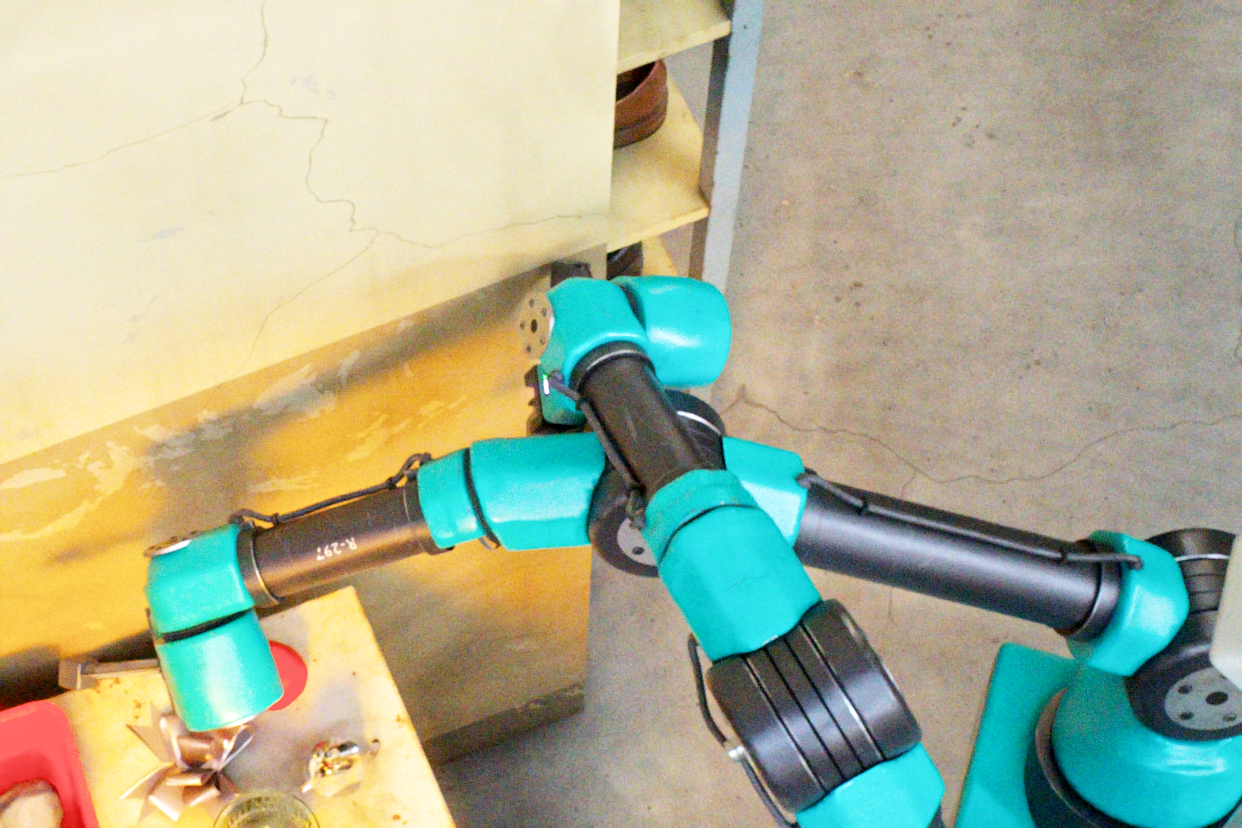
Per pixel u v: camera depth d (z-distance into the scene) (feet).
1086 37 11.696
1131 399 10.924
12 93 5.608
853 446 10.929
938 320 11.149
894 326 11.153
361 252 6.726
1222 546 6.971
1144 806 7.144
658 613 10.677
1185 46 11.637
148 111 5.847
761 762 5.648
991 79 11.640
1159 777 7.054
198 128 5.976
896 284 11.238
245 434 7.370
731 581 5.824
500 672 9.786
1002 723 7.581
